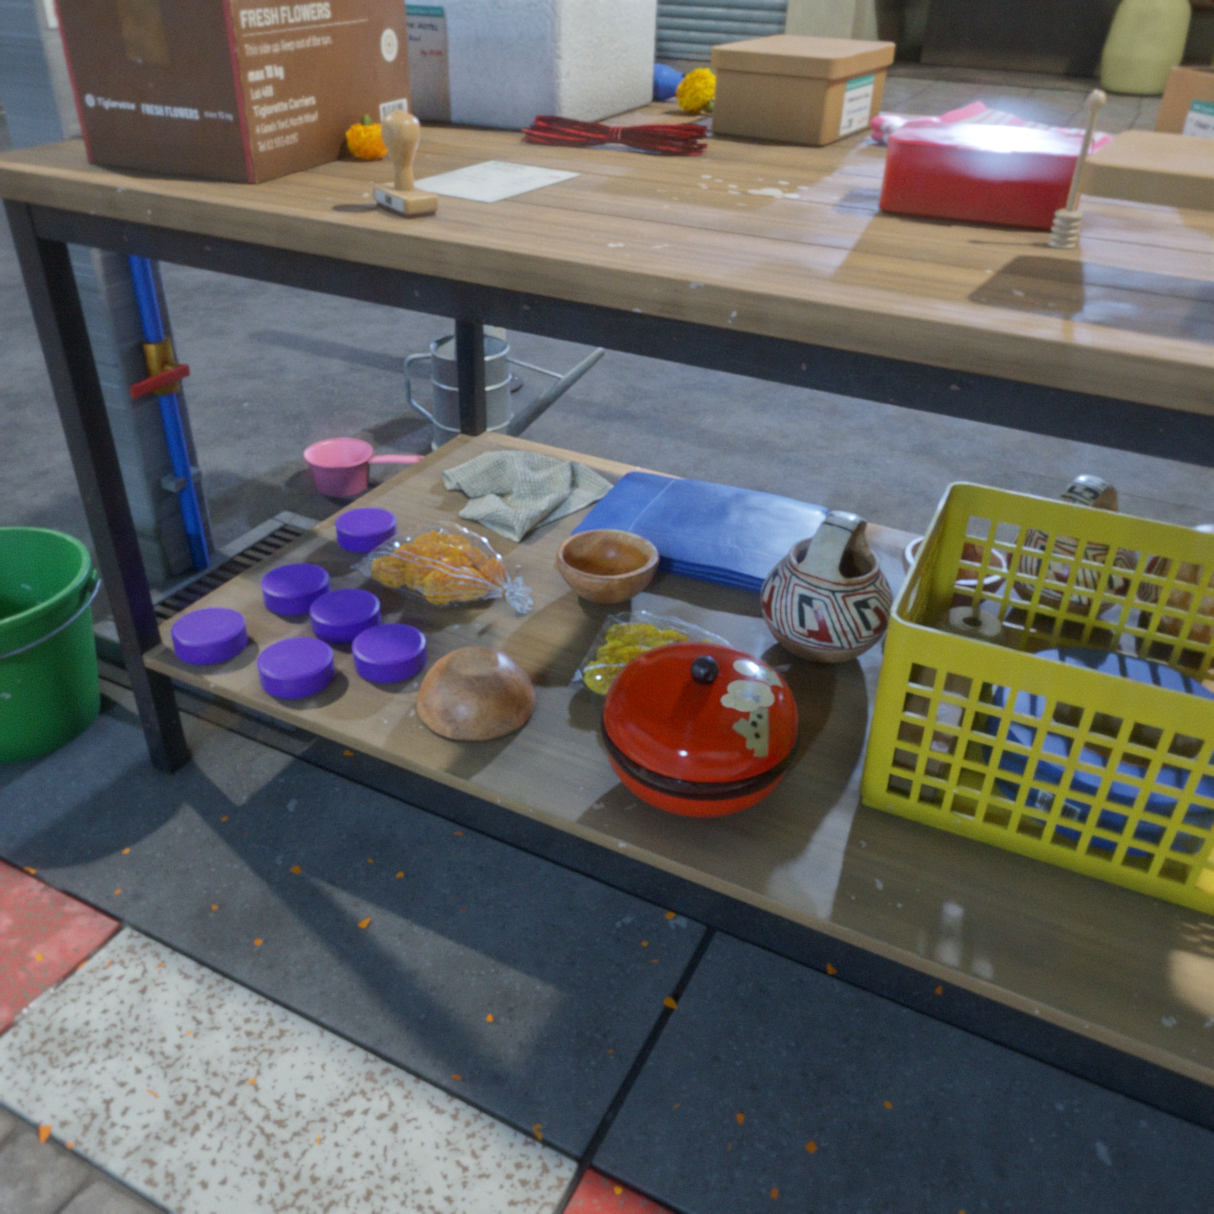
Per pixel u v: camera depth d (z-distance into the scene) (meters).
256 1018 1.145
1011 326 0.681
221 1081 1.083
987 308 0.711
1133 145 0.722
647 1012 1.162
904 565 1.471
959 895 1.048
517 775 1.181
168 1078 1.084
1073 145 0.887
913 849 1.099
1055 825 1.050
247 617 1.430
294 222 0.890
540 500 1.698
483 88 1.231
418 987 1.182
